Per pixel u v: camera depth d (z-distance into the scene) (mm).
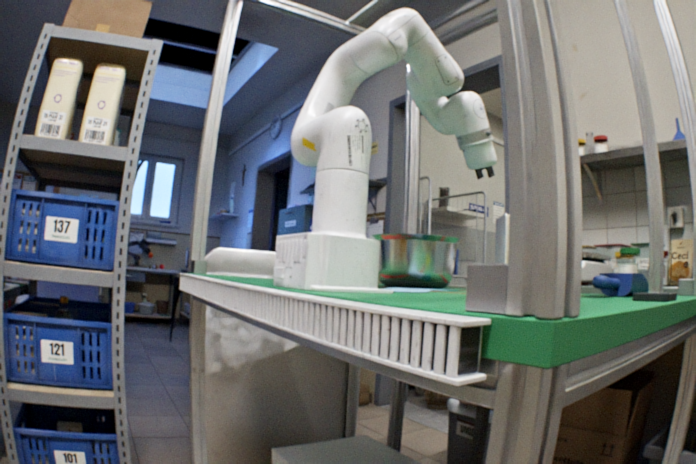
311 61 4042
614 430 985
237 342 1414
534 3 263
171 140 5996
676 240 1249
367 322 355
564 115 269
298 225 3668
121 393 1088
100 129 1144
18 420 970
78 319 1303
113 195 5482
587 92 1711
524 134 273
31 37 2997
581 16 1711
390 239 1017
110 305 1585
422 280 991
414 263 988
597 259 1234
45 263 1042
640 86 513
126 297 5526
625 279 666
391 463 999
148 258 5749
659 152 1279
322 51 3826
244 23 3309
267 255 1487
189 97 5219
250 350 1427
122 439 1069
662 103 1374
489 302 289
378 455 1052
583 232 1713
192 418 1070
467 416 1619
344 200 607
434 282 1000
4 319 934
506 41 287
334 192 608
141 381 2744
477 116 813
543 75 258
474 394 297
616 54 1560
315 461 990
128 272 5143
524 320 259
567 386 280
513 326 266
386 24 680
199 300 1034
